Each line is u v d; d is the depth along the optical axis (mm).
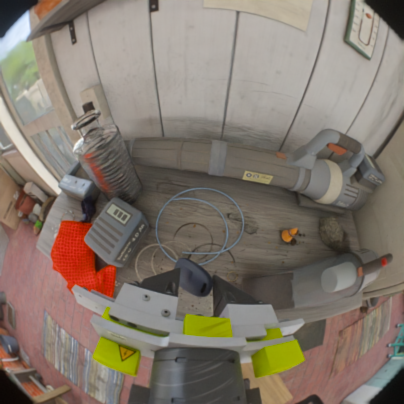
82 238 247
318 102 235
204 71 252
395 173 164
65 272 194
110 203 246
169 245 290
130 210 240
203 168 304
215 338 60
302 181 277
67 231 222
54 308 664
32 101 318
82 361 459
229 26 147
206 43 190
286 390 143
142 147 294
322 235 297
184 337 58
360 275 148
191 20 141
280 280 192
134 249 264
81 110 349
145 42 187
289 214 334
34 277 749
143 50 205
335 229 273
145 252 280
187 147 287
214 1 94
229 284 142
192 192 357
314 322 724
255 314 91
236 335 71
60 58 153
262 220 324
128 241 228
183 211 330
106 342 57
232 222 320
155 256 277
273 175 283
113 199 250
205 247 291
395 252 141
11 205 856
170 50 209
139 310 75
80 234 243
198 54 216
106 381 405
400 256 118
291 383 424
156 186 363
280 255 283
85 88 278
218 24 146
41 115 419
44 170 848
